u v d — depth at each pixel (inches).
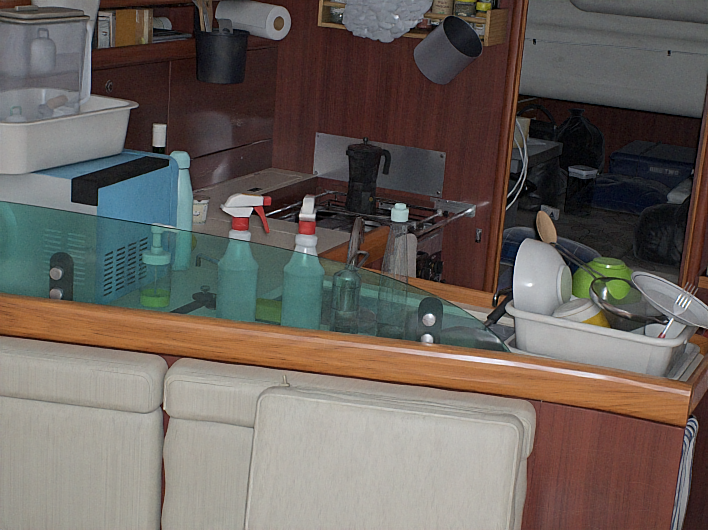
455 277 158.53
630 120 280.50
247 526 93.29
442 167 156.00
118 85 132.94
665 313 98.06
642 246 201.47
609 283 103.33
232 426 98.12
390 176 159.13
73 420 99.34
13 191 103.71
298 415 92.14
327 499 91.94
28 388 98.49
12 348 99.00
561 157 265.03
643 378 94.91
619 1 175.09
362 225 106.20
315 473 91.99
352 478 91.65
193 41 144.13
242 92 155.93
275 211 148.48
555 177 228.83
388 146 158.42
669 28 190.41
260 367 98.92
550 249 102.69
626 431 96.00
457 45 145.84
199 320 99.98
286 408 92.24
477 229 155.93
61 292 102.52
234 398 96.35
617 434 96.30
